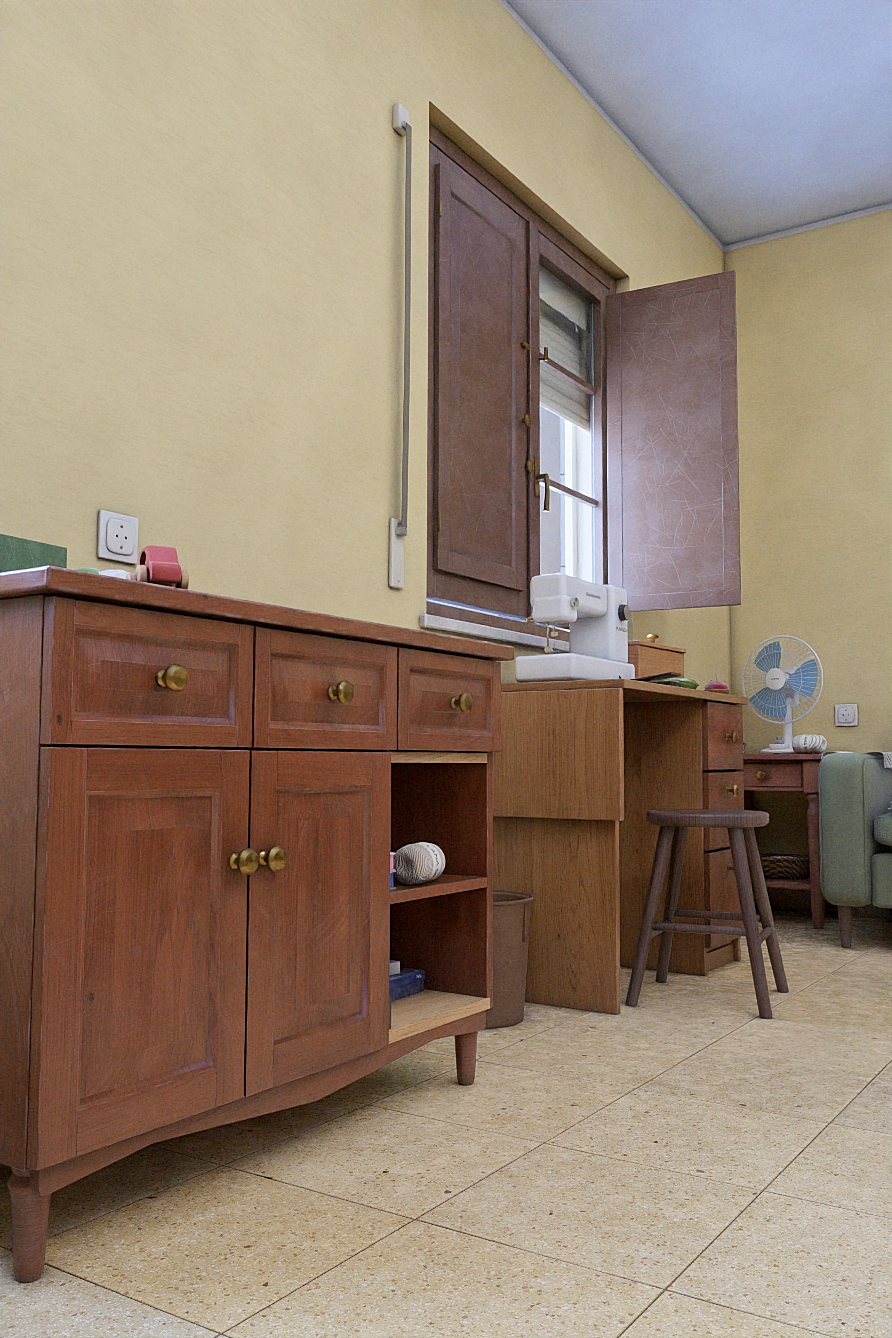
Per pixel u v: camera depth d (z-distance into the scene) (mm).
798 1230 1349
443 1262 1260
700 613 4206
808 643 4301
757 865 2734
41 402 1782
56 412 1805
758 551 4434
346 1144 1647
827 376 4328
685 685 2957
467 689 1926
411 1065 2077
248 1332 1105
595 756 2526
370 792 1681
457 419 2893
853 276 4298
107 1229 1346
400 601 2584
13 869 1225
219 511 2105
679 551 3507
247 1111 1464
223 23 2166
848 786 3371
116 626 1290
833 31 3248
